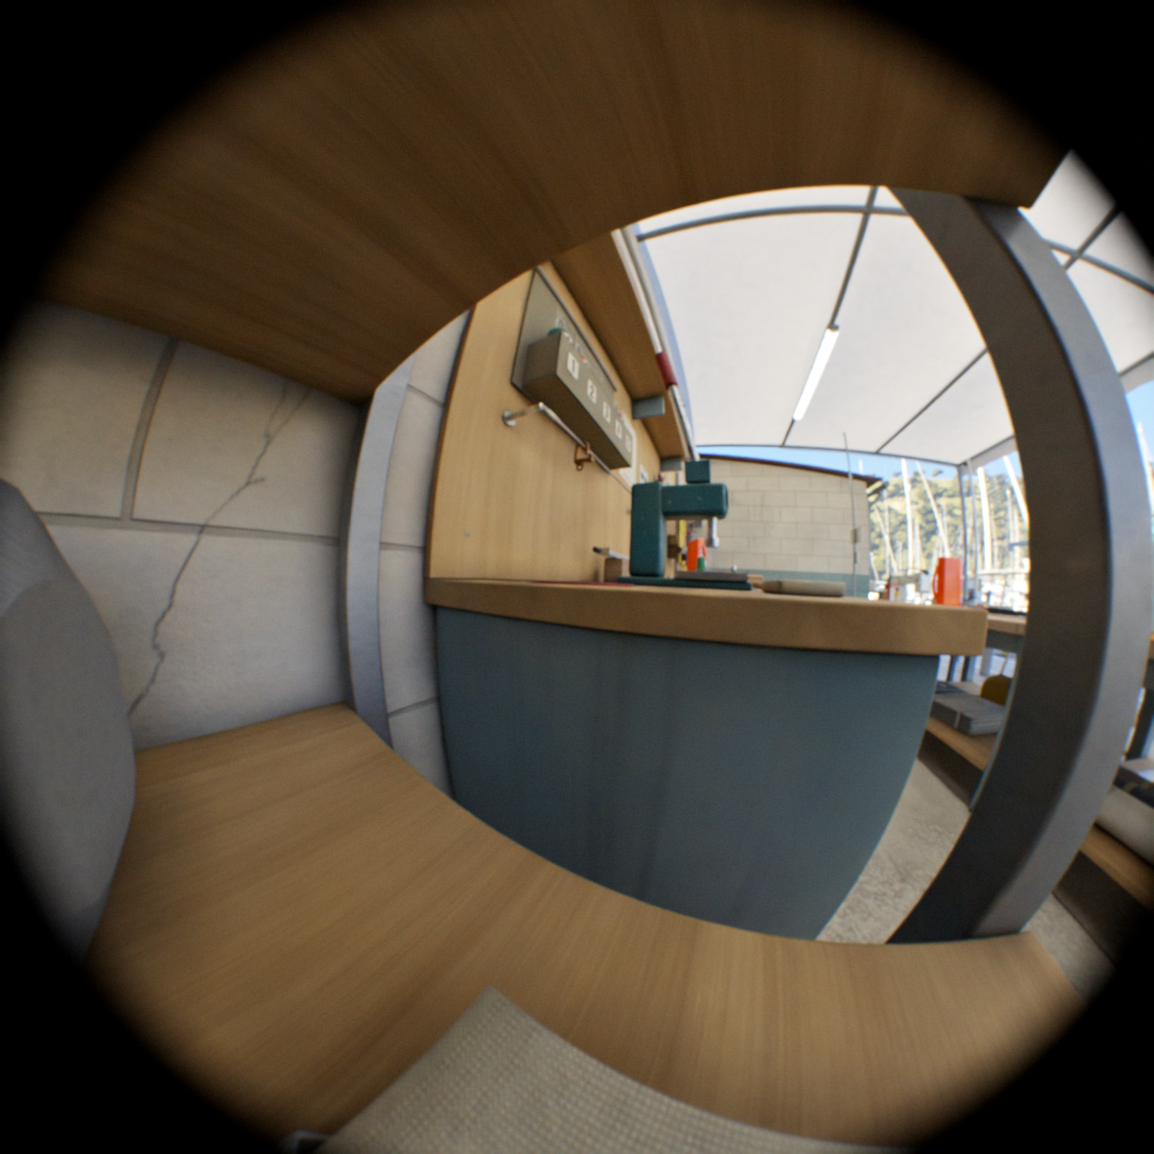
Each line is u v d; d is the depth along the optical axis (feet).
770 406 7.570
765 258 2.876
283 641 0.576
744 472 10.850
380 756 0.510
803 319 3.961
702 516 1.511
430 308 0.392
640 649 0.697
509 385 1.344
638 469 3.893
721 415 8.802
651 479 4.703
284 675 0.571
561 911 0.244
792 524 10.046
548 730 0.833
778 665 0.550
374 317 0.373
